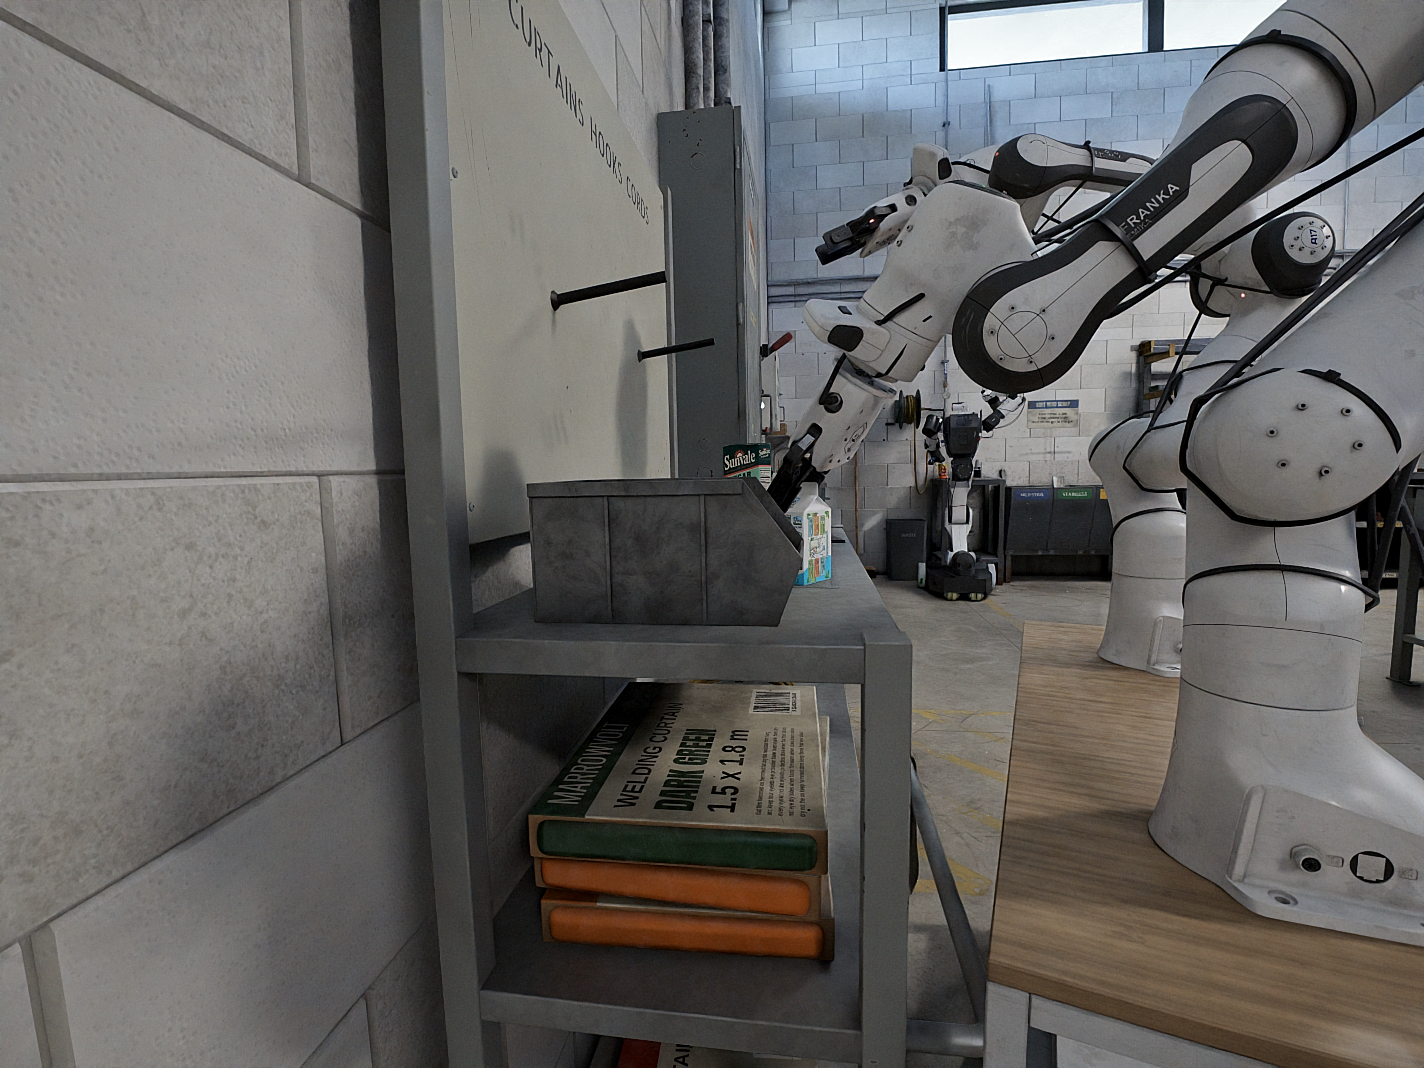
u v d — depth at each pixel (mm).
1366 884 435
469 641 529
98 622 310
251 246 399
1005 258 572
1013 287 489
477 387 591
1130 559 994
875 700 481
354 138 491
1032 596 4824
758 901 576
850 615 580
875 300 608
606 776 674
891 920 496
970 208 546
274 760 414
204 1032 360
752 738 762
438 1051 593
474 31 585
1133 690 892
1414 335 391
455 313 534
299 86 439
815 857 565
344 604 480
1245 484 415
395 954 535
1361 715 2455
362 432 502
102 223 312
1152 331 5372
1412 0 400
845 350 615
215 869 370
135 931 324
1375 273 427
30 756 280
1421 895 422
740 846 568
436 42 504
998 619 4145
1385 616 3949
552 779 872
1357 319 412
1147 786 628
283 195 424
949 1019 1161
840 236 1004
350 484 488
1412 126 4935
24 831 277
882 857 492
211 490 372
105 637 313
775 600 543
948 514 5056
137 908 325
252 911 395
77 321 301
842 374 646
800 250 5738
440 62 510
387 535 531
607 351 981
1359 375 380
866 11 5461
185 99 354
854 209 5635
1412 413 378
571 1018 549
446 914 556
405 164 495
